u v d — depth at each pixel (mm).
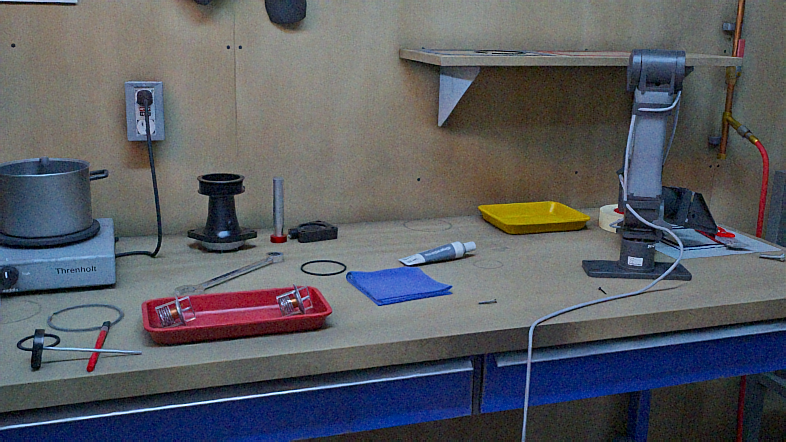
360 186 1803
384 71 1756
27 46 1522
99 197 1630
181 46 1610
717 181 2118
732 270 1547
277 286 1395
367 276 1425
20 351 1114
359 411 1225
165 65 1609
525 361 1273
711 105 2053
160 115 1580
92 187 1621
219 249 1559
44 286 1319
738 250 1676
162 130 1588
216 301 1262
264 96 1687
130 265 1484
